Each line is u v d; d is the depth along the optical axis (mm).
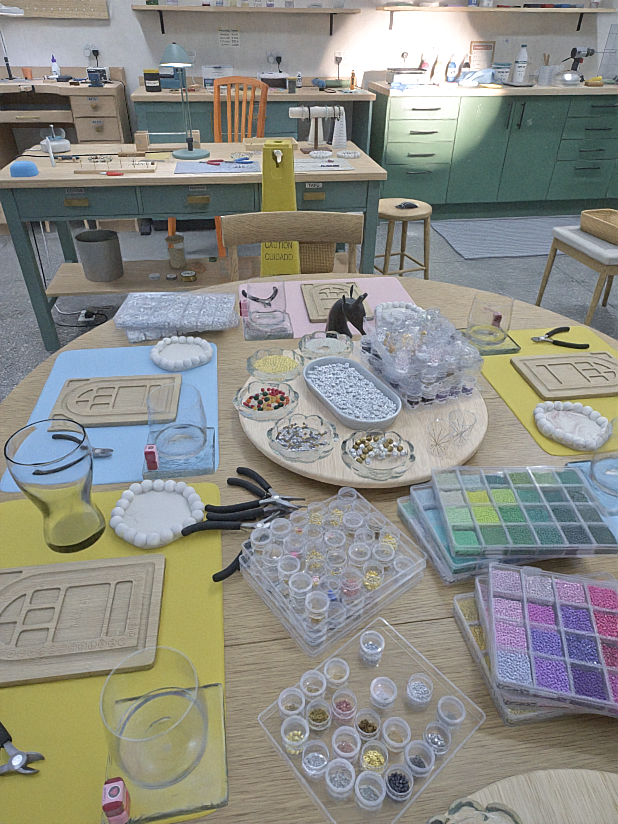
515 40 4175
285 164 1995
